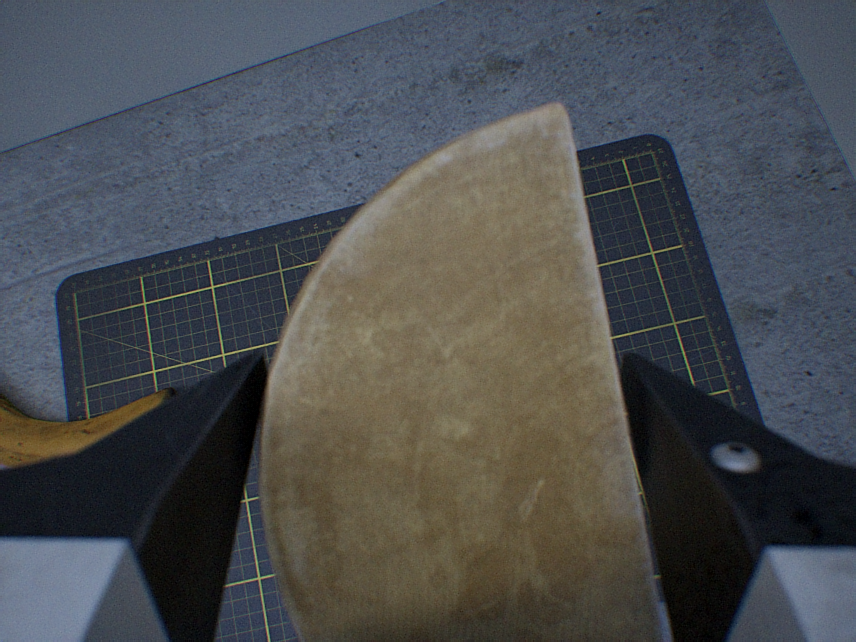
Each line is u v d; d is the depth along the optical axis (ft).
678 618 0.339
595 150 1.568
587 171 1.559
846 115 1.466
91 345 1.580
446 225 0.390
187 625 0.316
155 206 1.648
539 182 0.389
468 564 0.403
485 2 1.681
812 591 0.234
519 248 0.390
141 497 0.286
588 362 0.395
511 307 0.392
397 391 0.396
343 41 1.694
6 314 1.625
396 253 0.391
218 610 0.359
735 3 1.621
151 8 1.433
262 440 0.399
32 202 1.680
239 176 1.644
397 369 0.395
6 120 1.613
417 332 0.393
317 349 0.395
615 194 1.542
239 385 0.396
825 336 1.447
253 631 1.420
